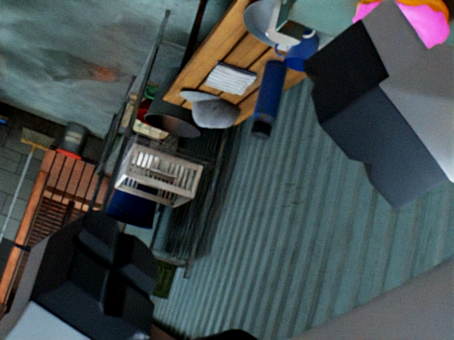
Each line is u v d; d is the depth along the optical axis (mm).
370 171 63
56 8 2976
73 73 3884
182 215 3066
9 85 4729
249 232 1924
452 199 916
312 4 613
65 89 4301
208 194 2357
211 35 1666
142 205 2955
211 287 2098
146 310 86
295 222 1577
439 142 55
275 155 1941
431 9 499
